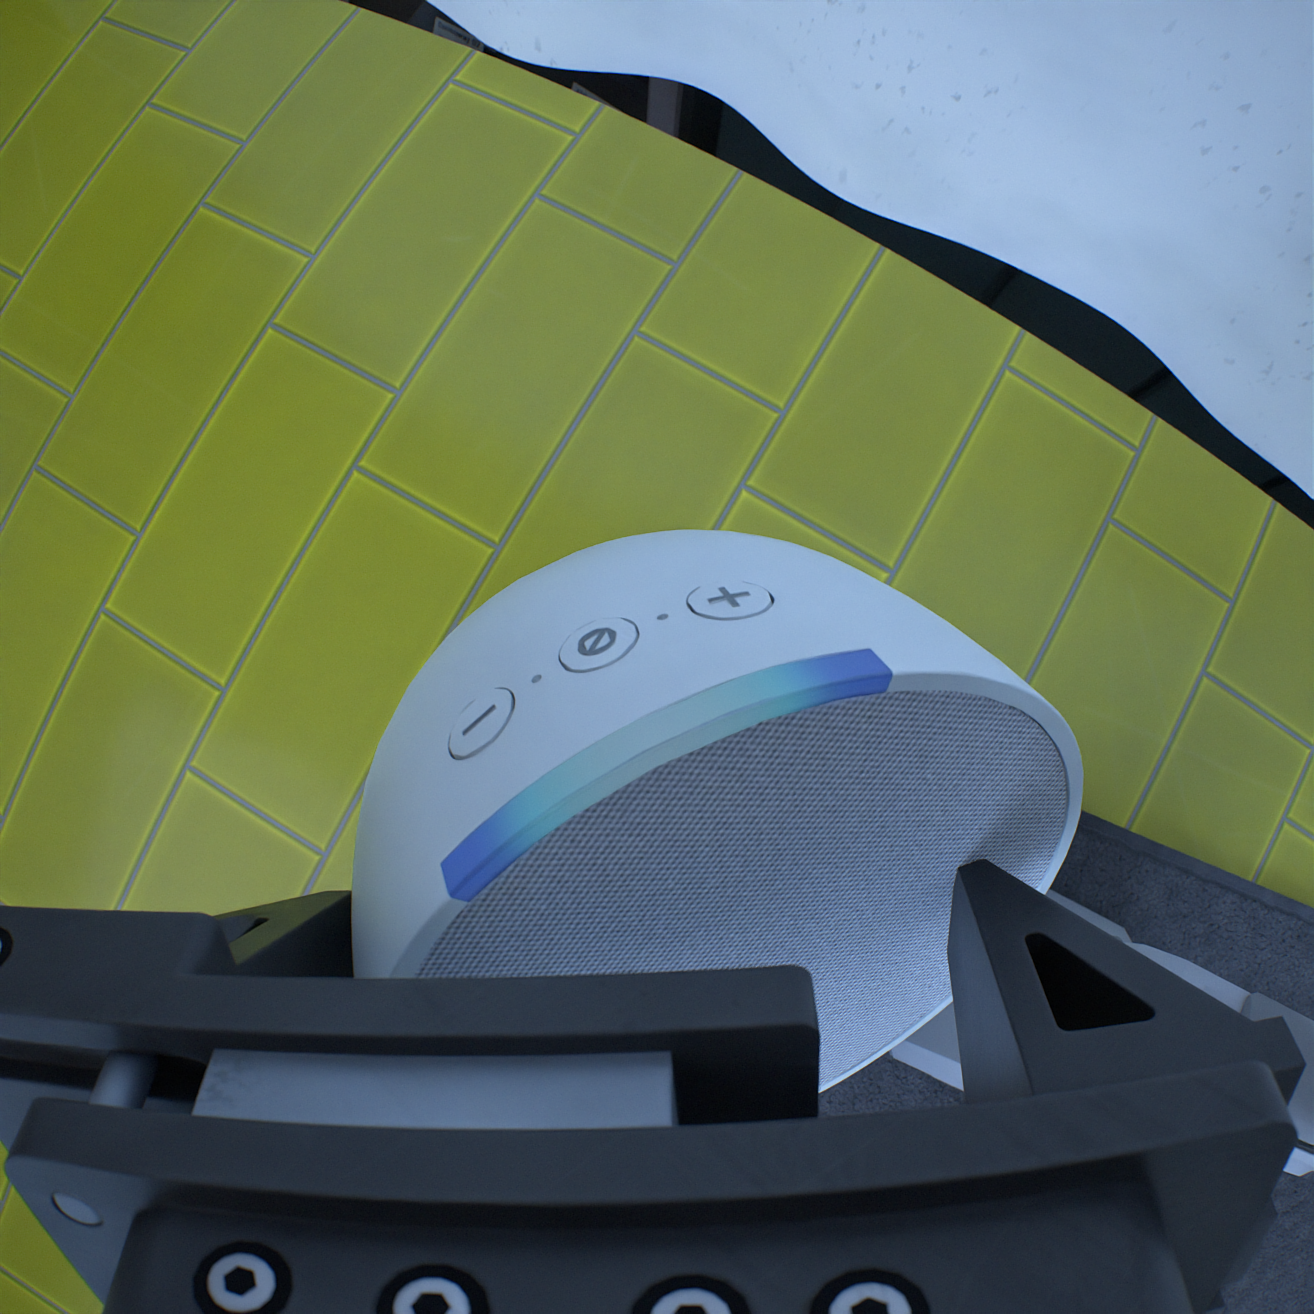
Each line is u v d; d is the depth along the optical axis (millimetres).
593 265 479
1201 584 490
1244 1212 81
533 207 479
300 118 474
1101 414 491
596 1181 77
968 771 134
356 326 470
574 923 120
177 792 453
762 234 485
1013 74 349
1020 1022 121
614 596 127
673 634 119
